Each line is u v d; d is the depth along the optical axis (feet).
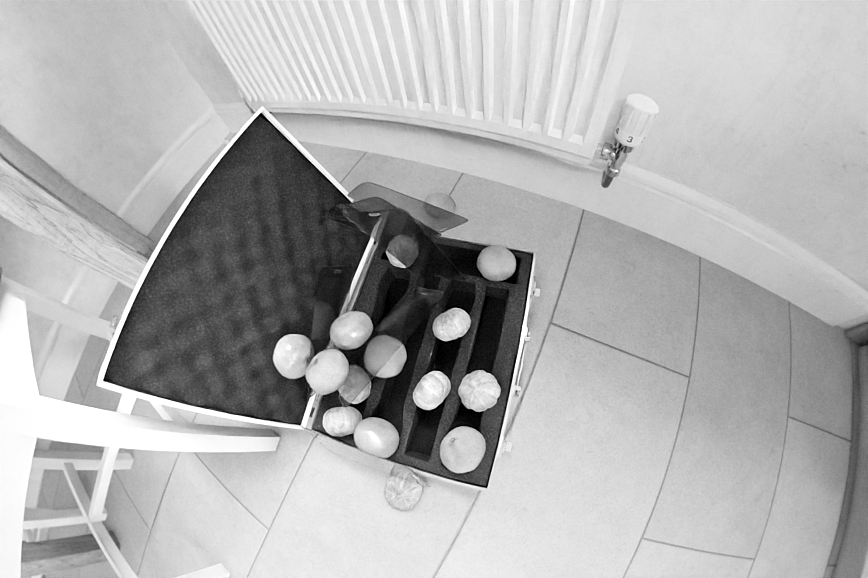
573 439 1.319
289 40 1.296
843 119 0.485
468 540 1.157
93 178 1.714
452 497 1.266
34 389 0.393
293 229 1.303
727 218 1.281
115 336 0.606
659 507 1.073
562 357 1.511
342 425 1.176
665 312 1.528
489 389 1.201
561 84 1.049
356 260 1.669
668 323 1.497
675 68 0.868
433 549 1.149
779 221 1.082
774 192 0.989
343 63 1.391
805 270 1.117
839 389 1.011
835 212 0.775
